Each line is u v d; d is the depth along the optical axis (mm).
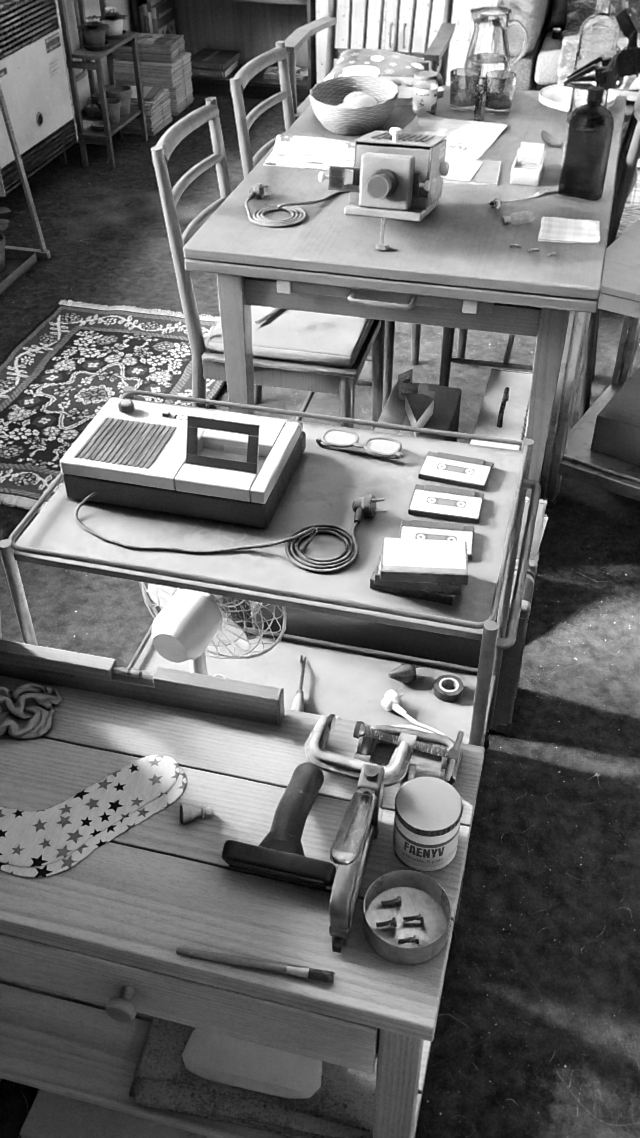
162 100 4980
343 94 2669
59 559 1389
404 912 1145
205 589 1346
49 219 4140
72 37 4747
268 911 1149
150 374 3165
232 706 1353
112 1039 1479
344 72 2791
